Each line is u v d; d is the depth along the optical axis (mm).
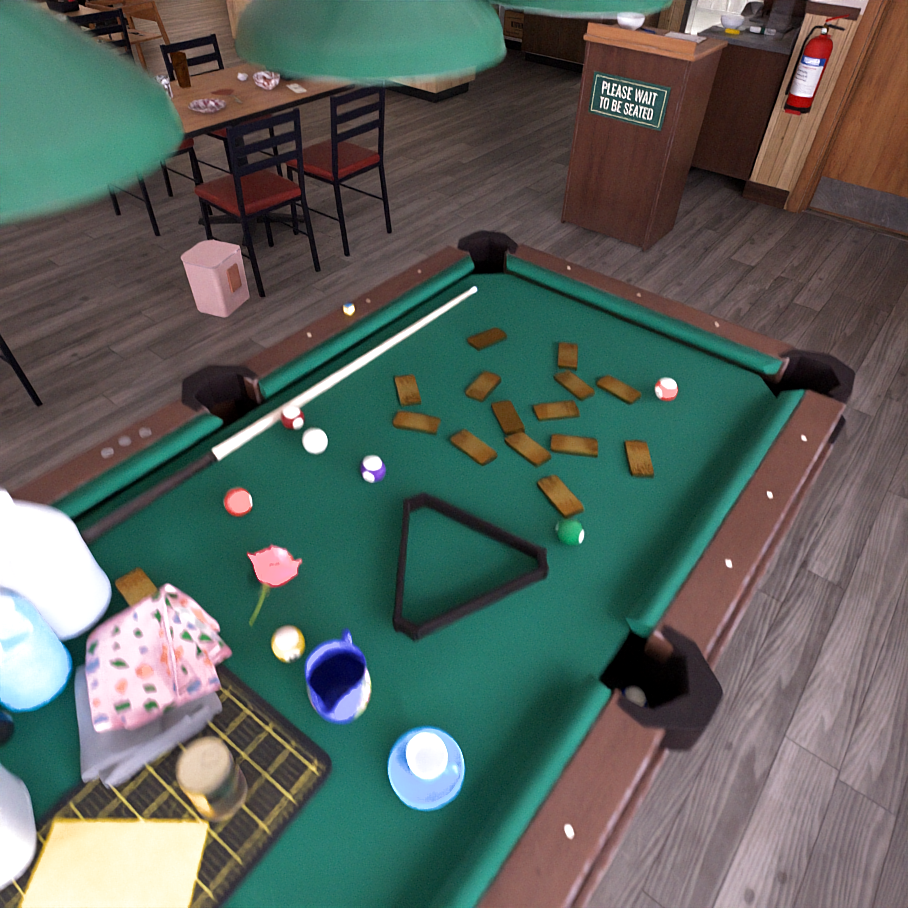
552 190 4525
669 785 1728
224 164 4716
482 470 1477
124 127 458
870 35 3636
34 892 879
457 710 1077
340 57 640
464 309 1963
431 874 908
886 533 2371
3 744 999
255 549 1303
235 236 3916
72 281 3497
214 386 1641
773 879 1579
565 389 1697
